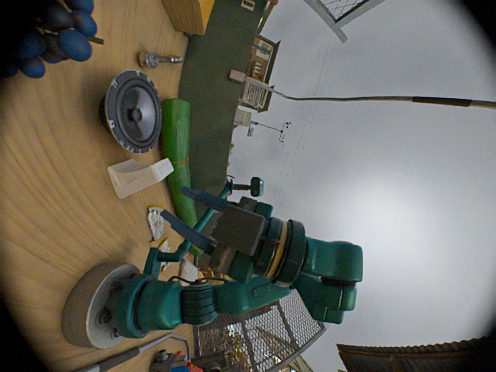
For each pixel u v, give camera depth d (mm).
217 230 68
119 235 119
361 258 59
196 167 528
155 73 142
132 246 151
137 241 173
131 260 135
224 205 117
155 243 259
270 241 70
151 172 143
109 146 95
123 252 119
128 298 53
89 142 56
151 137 167
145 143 149
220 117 435
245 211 79
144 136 147
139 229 190
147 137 157
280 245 70
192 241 89
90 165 63
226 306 121
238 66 317
